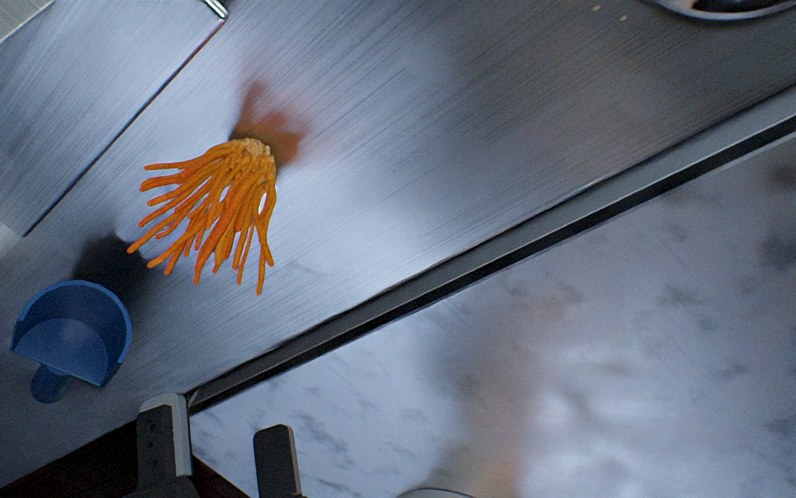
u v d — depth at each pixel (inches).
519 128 14.64
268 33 15.04
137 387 26.25
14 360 27.86
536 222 19.78
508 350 21.10
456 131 15.15
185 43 15.12
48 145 18.47
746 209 15.87
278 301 20.58
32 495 145.33
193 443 30.85
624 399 20.91
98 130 17.56
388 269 18.39
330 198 17.45
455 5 13.41
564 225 18.64
